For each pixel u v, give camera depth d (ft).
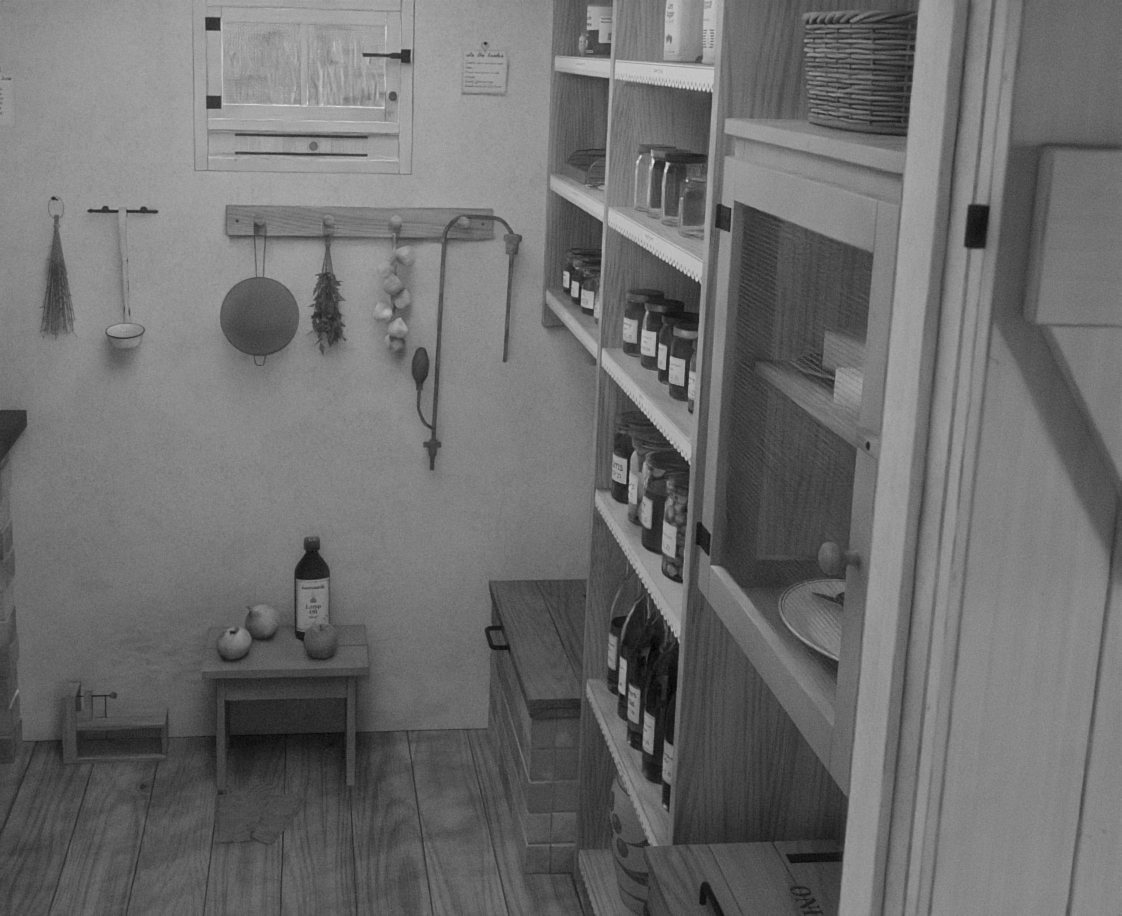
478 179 11.077
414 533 11.624
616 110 8.766
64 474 11.208
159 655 11.604
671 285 9.037
